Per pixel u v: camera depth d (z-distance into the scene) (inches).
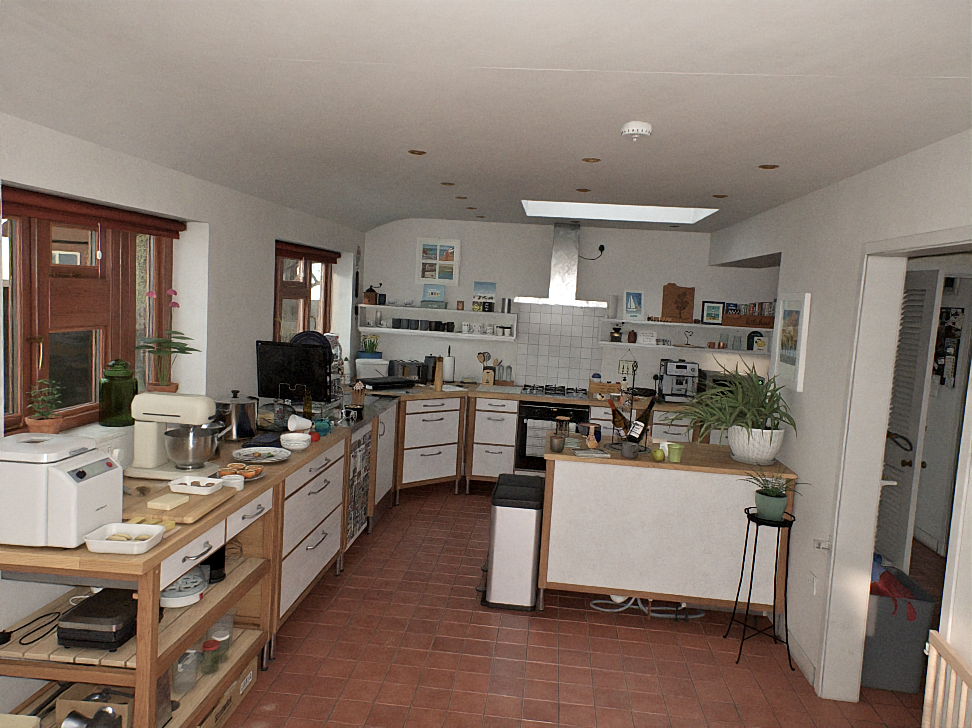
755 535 150.31
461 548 191.33
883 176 119.07
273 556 125.26
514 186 167.07
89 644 91.59
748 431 147.18
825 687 129.69
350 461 169.84
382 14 66.33
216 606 106.11
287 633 140.63
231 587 112.63
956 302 213.43
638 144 114.37
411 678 127.16
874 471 125.40
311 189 178.52
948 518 210.03
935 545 214.87
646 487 151.53
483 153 129.35
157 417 117.17
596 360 257.14
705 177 140.79
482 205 208.07
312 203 192.86
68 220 112.67
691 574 152.34
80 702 98.08
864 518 126.30
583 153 123.97
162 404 116.89
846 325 129.09
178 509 99.14
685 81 80.76
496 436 238.04
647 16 63.10
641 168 134.94
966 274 161.55
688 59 73.51
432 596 160.80
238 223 158.72
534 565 155.29
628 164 131.68
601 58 74.60
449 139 119.11
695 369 238.11
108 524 90.51
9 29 76.09
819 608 133.02
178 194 133.64
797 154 115.66
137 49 82.34
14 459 85.06
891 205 115.38
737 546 150.88
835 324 134.07
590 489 152.69
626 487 151.93
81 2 69.23
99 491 89.47
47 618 100.37
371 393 220.70
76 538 85.87
